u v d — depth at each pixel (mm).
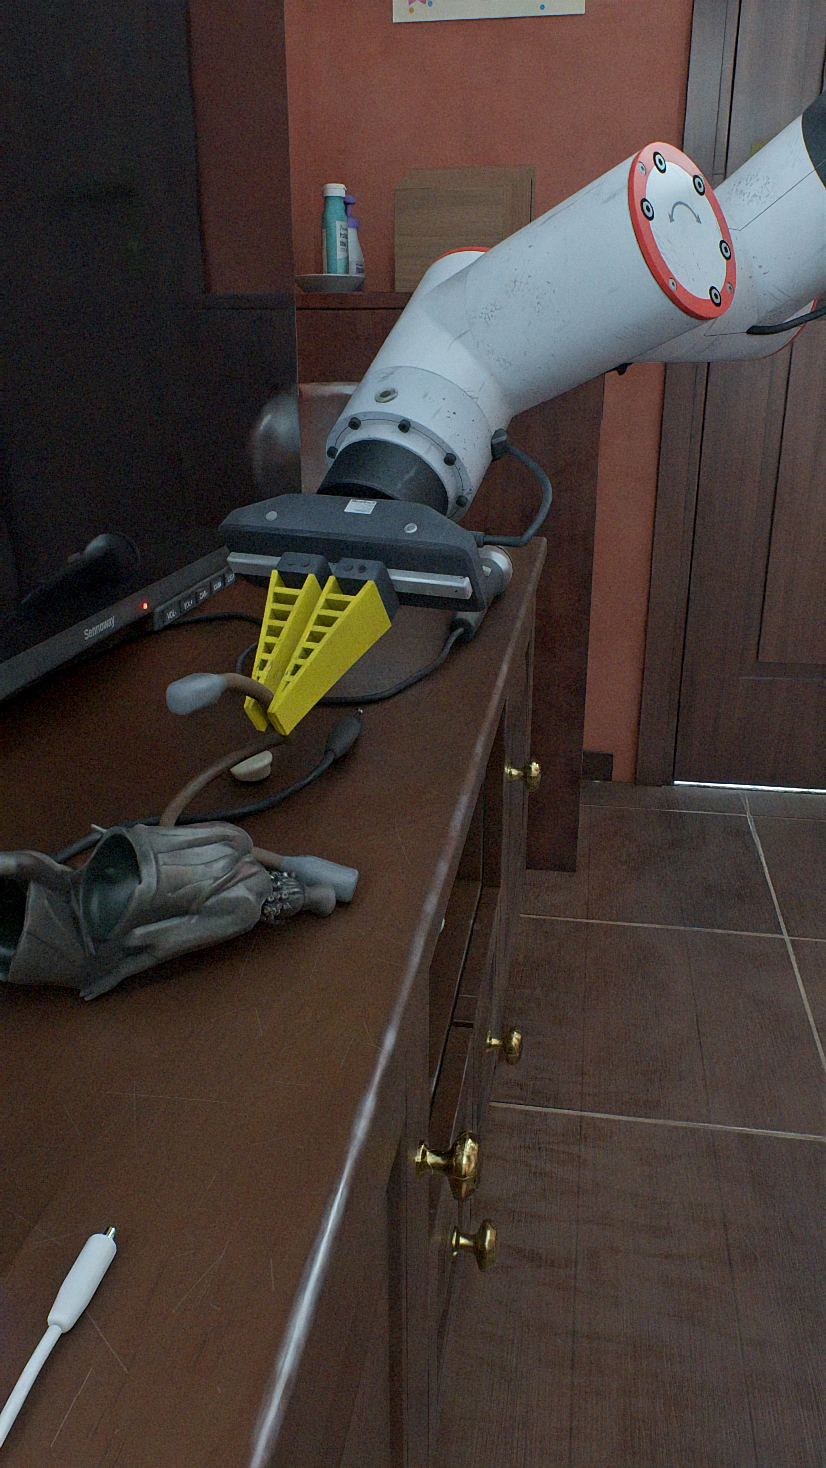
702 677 1974
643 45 1660
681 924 1561
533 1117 1171
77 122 601
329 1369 357
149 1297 280
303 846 530
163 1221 304
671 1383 873
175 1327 271
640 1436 830
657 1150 1124
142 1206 309
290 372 1034
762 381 1791
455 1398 860
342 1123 342
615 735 2038
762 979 1426
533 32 1678
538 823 1693
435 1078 767
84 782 607
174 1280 285
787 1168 1099
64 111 587
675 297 466
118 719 709
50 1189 315
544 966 1455
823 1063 1262
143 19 677
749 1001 1378
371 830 547
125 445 684
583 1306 942
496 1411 850
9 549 555
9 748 659
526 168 1631
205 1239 298
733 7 1624
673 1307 941
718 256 497
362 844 532
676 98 1676
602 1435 831
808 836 1840
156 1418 248
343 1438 398
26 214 554
